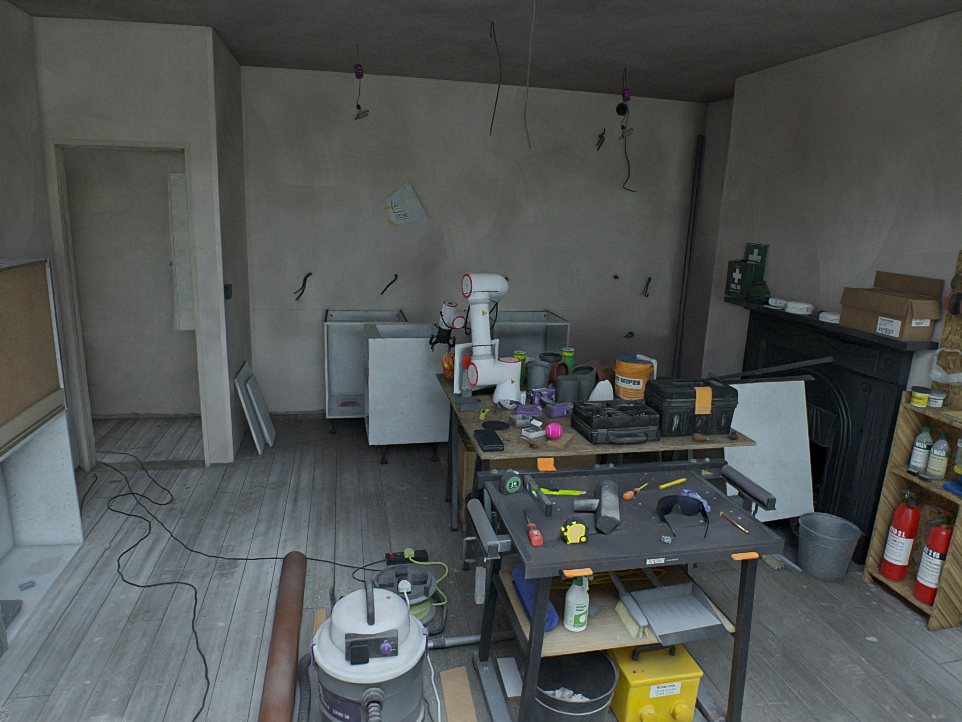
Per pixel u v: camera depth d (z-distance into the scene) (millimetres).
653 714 1999
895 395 2916
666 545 1764
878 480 3020
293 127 4570
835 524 3116
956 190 2644
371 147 4716
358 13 3117
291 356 4976
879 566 2951
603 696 1864
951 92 2646
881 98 3018
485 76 4529
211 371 3868
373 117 4667
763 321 3859
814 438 3417
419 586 2576
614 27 3186
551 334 5173
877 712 2156
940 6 2555
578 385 3065
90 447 3866
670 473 2264
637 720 2040
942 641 2541
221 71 3702
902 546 2781
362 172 4747
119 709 2052
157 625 2486
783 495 3227
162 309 4689
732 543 1785
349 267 4901
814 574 2993
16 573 2738
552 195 5092
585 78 4450
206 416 3929
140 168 4423
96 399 4745
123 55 3353
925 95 2775
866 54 3097
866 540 3091
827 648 2496
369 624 1827
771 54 3527
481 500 3290
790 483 3246
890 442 2977
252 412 4293
